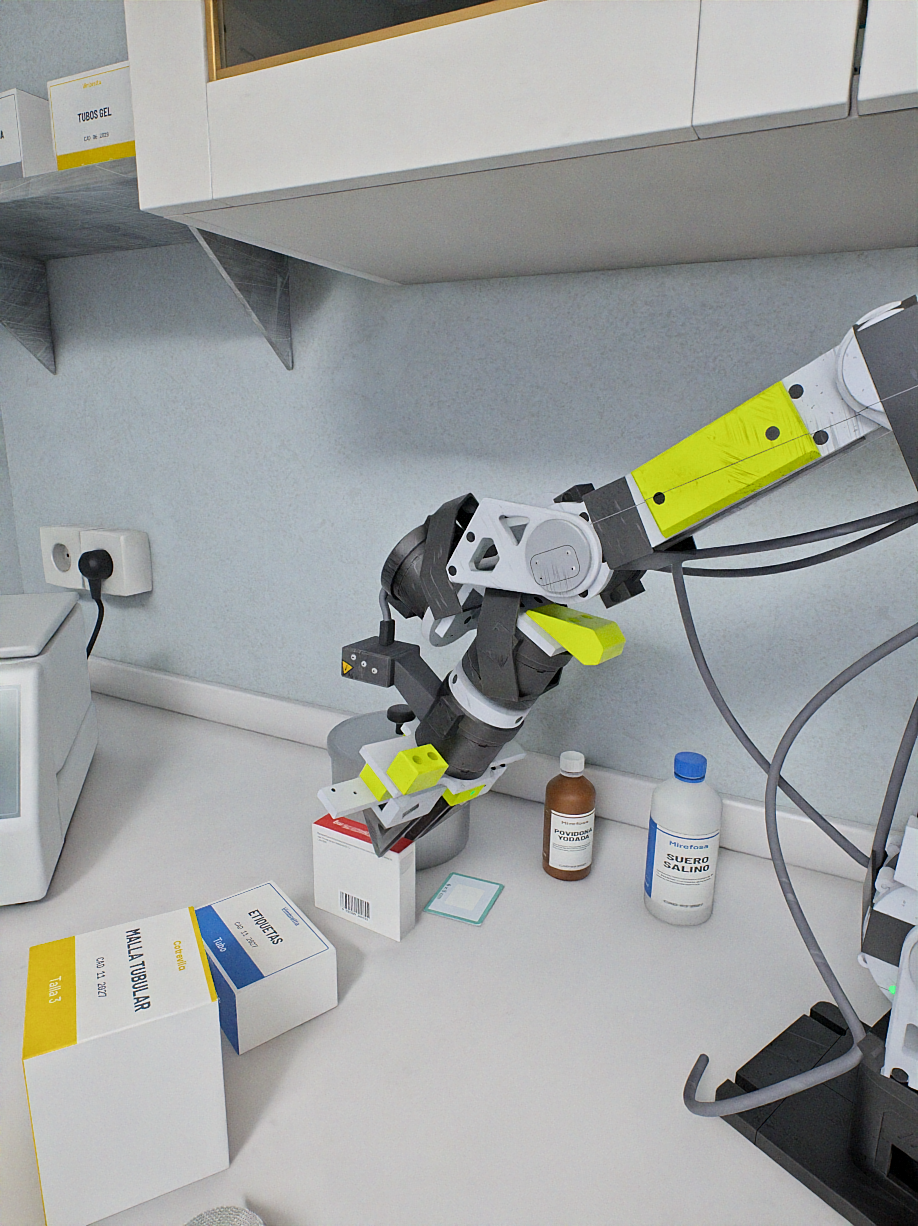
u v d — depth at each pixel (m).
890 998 0.375
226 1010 0.484
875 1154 0.391
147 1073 0.373
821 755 0.684
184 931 0.431
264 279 0.798
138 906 0.623
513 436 0.755
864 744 0.665
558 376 0.722
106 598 1.080
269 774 0.859
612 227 0.535
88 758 0.828
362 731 0.719
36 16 0.923
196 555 0.984
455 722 0.493
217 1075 0.390
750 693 0.701
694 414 0.674
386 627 0.553
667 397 0.681
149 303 0.933
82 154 0.716
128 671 1.060
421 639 0.853
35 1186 0.395
